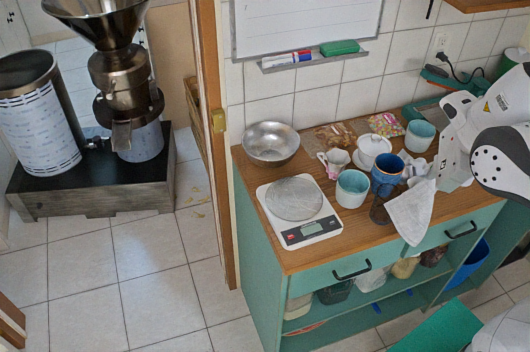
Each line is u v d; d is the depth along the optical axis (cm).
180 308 179.5
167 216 215.8
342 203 104.0
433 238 114.2
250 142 118.0
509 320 60.8
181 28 217.1
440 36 118.3
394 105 133.9
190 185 231.3
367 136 113.1
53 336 168.1
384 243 104.3
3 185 211.3
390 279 145.7
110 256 197.9
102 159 210.1
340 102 124.4
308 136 125.0
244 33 95.8
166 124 229.7
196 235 207.5
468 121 65.5
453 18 115.0
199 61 102.4
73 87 301.1
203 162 240.6
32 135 181.1
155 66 228.4
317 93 118.6
